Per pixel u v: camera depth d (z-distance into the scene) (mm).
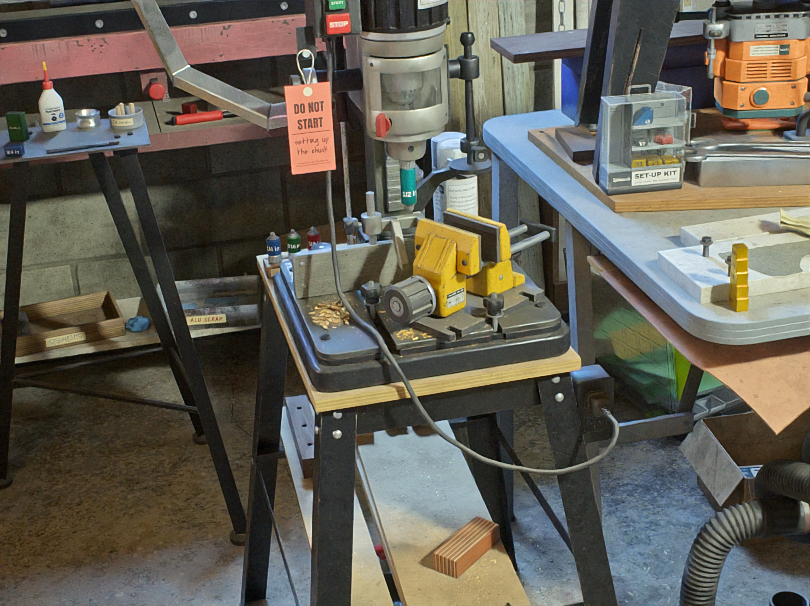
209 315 3332
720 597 2622
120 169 3569
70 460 3233
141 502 3043
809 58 2152
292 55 3565
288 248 2178
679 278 1787
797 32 2104
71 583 2766
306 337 1878
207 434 2800
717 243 1860
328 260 1943
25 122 2635
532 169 2271
